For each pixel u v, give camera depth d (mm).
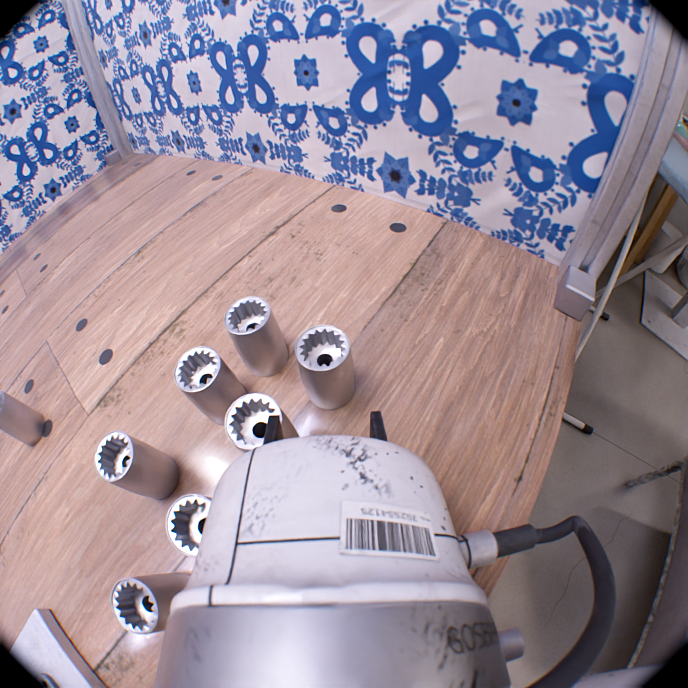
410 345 213
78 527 145
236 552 59
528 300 230
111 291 268
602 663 438
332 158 313
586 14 90
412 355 209
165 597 99
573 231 219
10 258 361
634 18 70
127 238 320
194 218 324
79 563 130
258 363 191
